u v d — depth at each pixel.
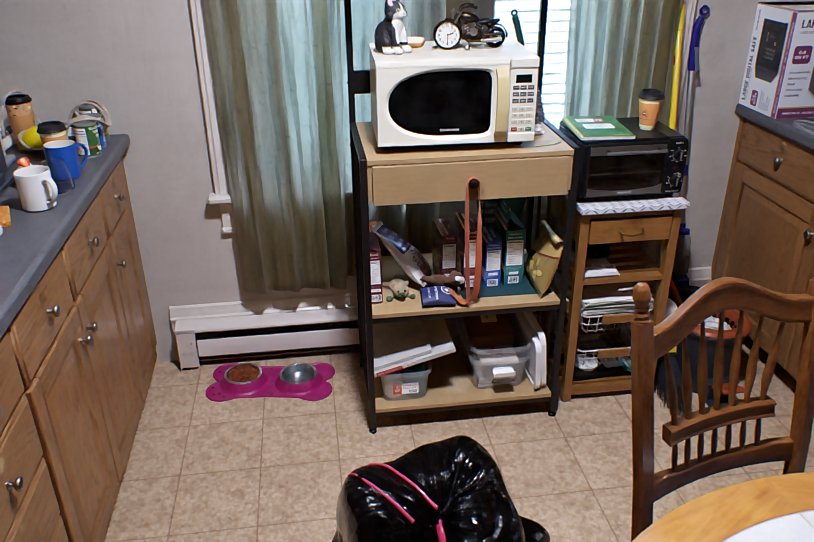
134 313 2.446
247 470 2.340
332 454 2.403
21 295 1.489
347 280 2.855
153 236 2.672
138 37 2.371
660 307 2.509
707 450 2.398
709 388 2.602
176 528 2.126
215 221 2.678
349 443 2.451
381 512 1.687
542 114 2.361
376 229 2.418
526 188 2.169
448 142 2.115
